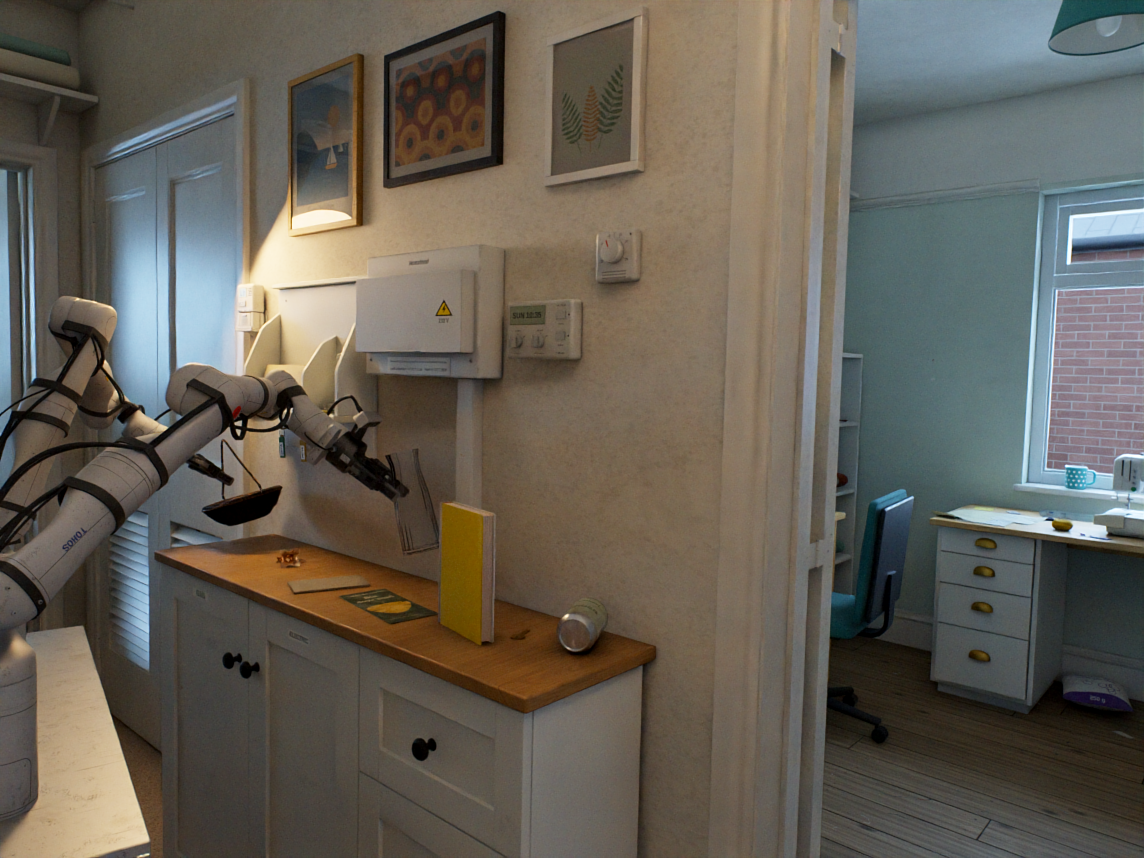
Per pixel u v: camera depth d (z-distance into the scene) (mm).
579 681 1208
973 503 3825
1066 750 2927
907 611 4033
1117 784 2687
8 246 3021
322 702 1505
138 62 2669
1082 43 2356
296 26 2031
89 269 2988
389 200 1802
